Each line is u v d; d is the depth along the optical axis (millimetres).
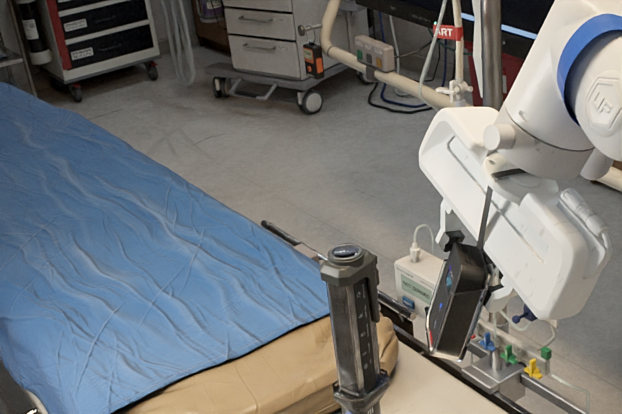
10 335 1388
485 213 700
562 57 590
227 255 1482
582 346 2596
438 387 1239
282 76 4603
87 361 1246
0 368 2835
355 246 908
